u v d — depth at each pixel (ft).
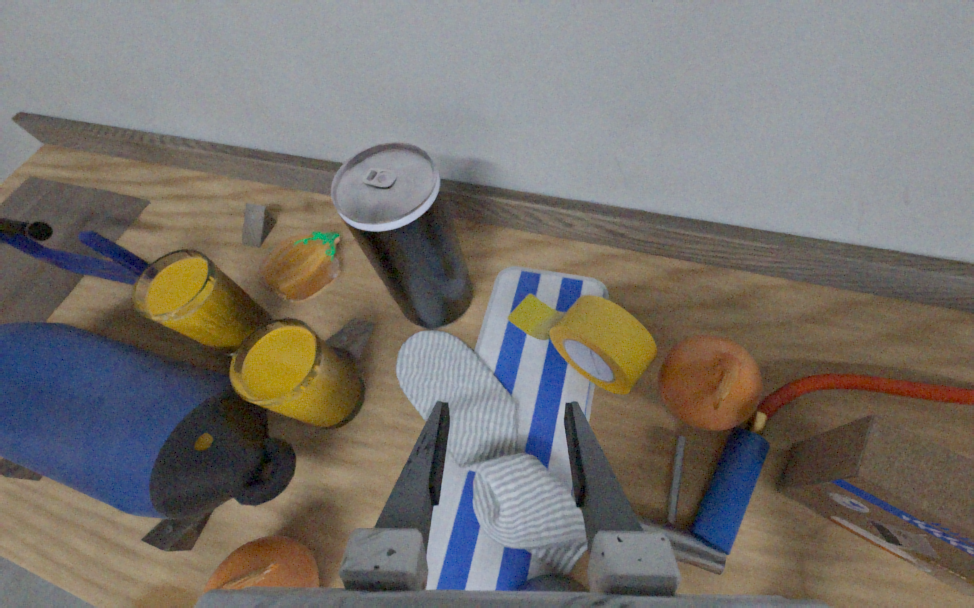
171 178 2.092
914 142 1.027
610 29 1.018
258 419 1.232
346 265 1.714
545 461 1.268
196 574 1.241
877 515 0.956
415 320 1.485
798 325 1.387
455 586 1.144
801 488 1.068
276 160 1.817
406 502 0.368
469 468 1.205
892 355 1.309
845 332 1.359
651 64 1.059
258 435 1.187
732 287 1.477
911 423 1.215
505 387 1.389
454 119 1.404
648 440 1.273
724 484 1.118
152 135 2.002
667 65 1.049
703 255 1.486
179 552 1.275
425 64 1.257
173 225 1.936
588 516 0.375
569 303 1.507
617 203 1.506
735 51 0.976
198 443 1.076
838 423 1.236
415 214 1.028
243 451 1.126
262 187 1.987
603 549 0.323
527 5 1.028
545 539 1.113
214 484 1.094
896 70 0.913
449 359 1.447
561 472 1.248
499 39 1.123
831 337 1.356
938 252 1.274
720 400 1.054
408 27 1.172
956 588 1.026
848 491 0.942
